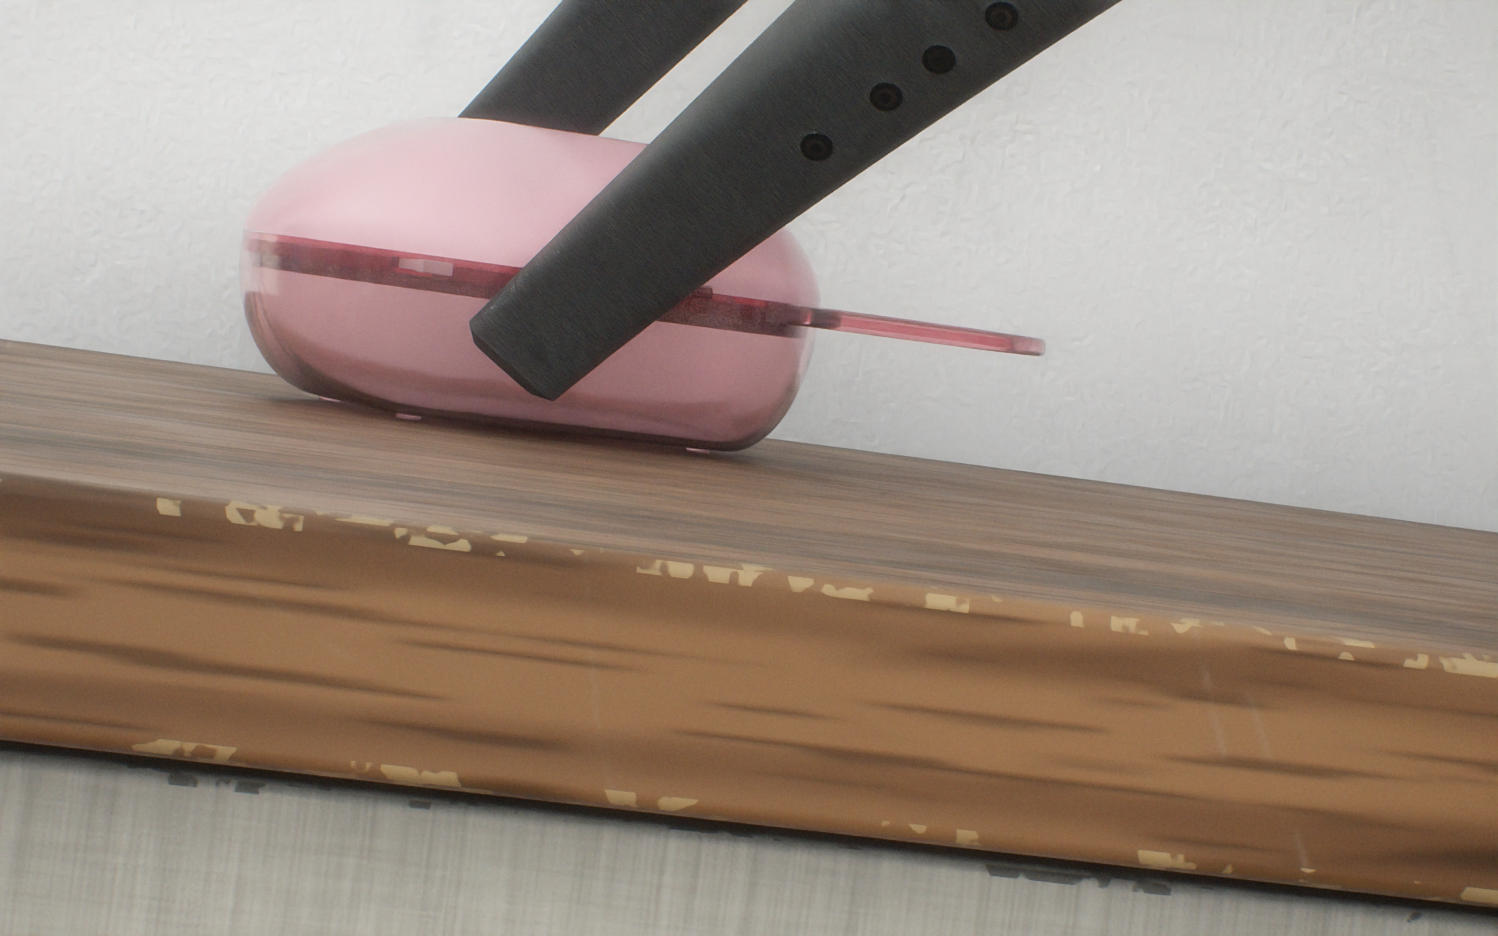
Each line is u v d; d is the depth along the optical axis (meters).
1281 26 0.795
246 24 0.761
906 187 0.784
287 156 0.764
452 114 0.769
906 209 0.785
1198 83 0.793
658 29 0.671
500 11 0.769
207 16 0.760
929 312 0.787
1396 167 0.801
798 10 0.591
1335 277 0.800
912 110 0.587
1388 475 0.804
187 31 0.760
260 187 0.764
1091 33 0.789
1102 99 0.790
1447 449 0.806
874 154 0.594
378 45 0.766
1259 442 0.799
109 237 0.759
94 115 0.758
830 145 0.592
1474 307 0.805
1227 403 0.798
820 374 0.784
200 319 0.763
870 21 0.579
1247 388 0.798
